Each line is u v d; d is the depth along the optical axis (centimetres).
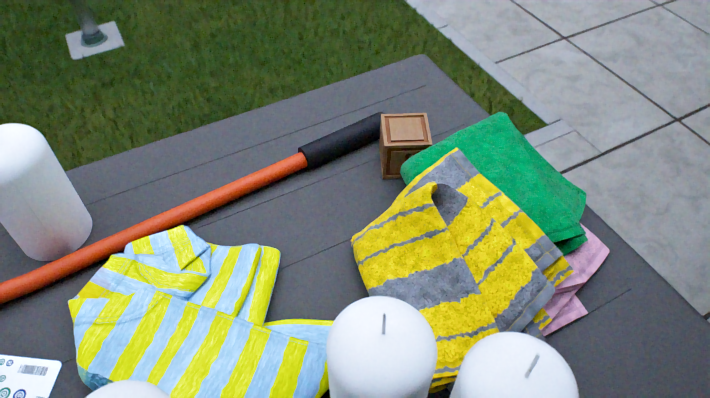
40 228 48.1
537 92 158.1
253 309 45.2
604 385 42.9
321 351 40.3
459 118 64.4
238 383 40.5
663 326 46.1
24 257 52.0
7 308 48.3
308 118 64.9
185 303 45.0
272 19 186.5
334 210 55.3
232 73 166.5
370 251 47.0
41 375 43.9
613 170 137.1
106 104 157.1
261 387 40.3
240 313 45.6
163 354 43.0
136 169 59.6
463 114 64.9
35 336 46.4
